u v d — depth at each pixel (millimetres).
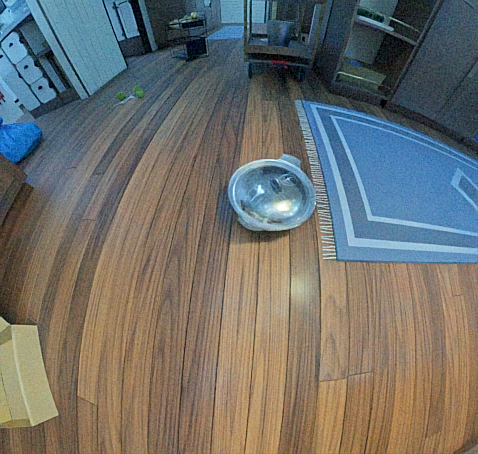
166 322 391
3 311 350
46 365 305
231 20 3331
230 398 319
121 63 1279
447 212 520
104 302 403
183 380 335
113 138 705
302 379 335
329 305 405
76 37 668
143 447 247
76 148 707
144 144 663
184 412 300
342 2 449
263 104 782
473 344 302
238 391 327
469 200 559
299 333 381
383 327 372
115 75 1273
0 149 580
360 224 491
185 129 693
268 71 1029
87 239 482
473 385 240
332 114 755
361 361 341
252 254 462
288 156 478
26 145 700
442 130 827
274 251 465
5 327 242
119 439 248
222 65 1105
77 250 465
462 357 294
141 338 371
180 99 832
